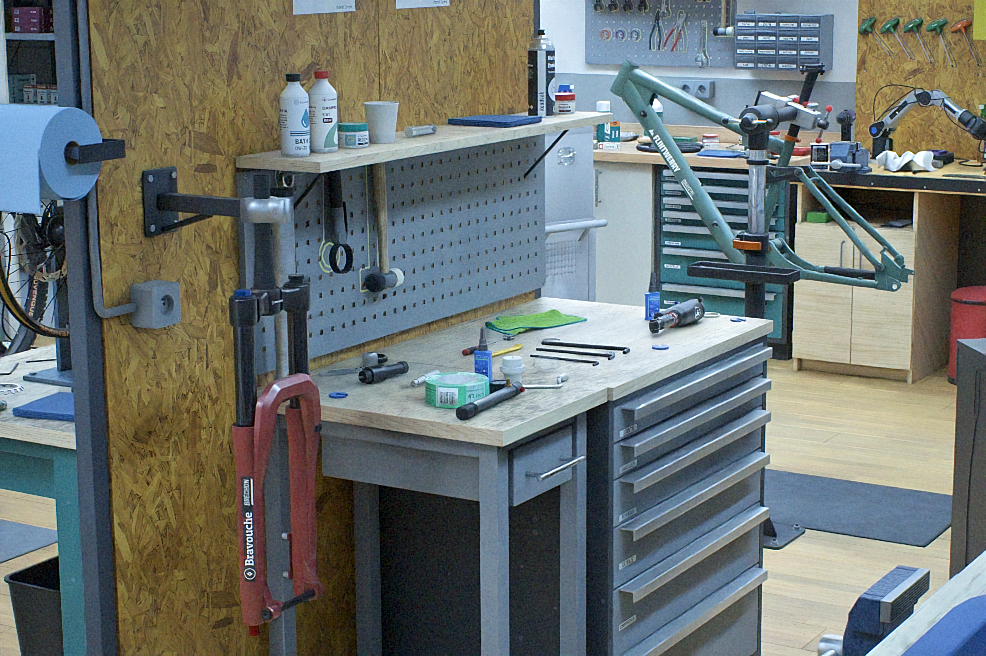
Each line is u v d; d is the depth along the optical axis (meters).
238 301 3.317
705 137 8.656
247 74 3.684
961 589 0.590
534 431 3.547
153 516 3.574
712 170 8.200
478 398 3.628
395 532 4.123
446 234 4.312
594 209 8.529
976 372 4.364
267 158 3.636
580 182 7.116
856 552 5.638
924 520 5.928
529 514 3.937
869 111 8.359
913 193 8.158
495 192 4.476
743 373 4.349
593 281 7.215
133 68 3.410
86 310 3.374
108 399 3.438
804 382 7.812
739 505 4.402
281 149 3.659
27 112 3.177
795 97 5.805
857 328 7.816
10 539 5.808
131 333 3.473
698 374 4.120
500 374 3.897
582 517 3.809
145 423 3.529
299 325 3.466
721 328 4.343
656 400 3.898
